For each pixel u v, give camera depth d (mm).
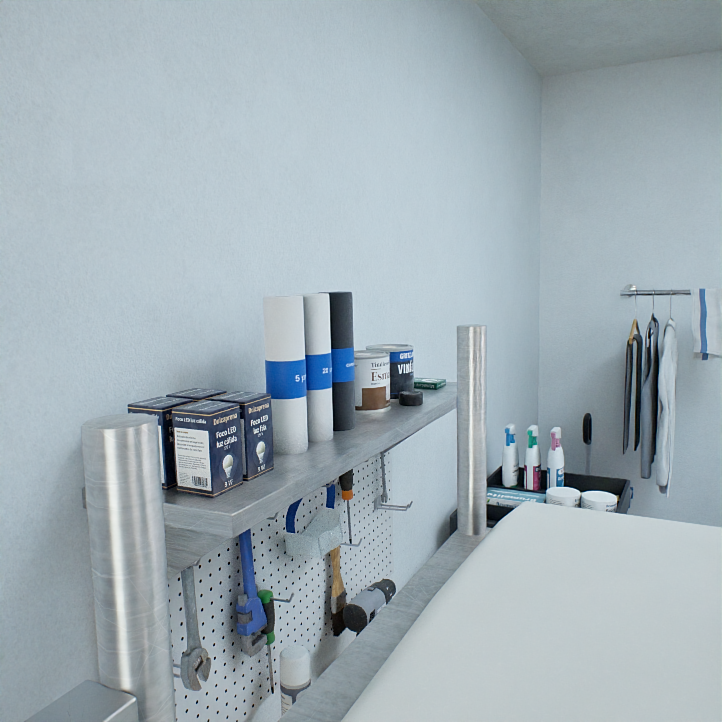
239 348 1243
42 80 858
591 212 3300
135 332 1015
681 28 2687
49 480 890
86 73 918
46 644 895
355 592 1654
